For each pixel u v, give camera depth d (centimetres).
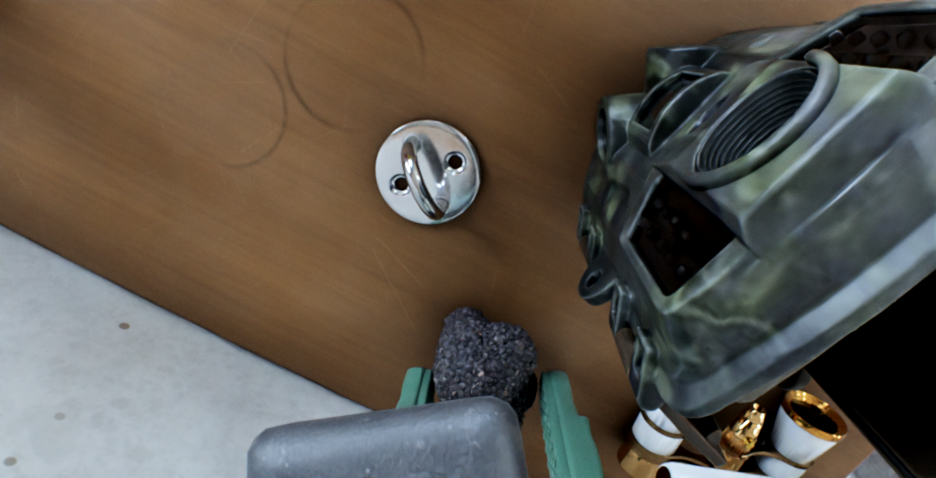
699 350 8.7
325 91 20.2
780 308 8.1
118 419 18.9
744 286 8.0
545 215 21.5
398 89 20.0
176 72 20.2
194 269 23.3
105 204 22.4
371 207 21.8
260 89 20.3
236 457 20.2
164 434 19.4
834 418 22.9
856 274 7.7
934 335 14.4
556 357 23.9
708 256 8.7
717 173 8.4
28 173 22.1
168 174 21.8
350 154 21.1
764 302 8.1
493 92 19.9
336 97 20.3
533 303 23.0
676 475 20.3
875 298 7.5
